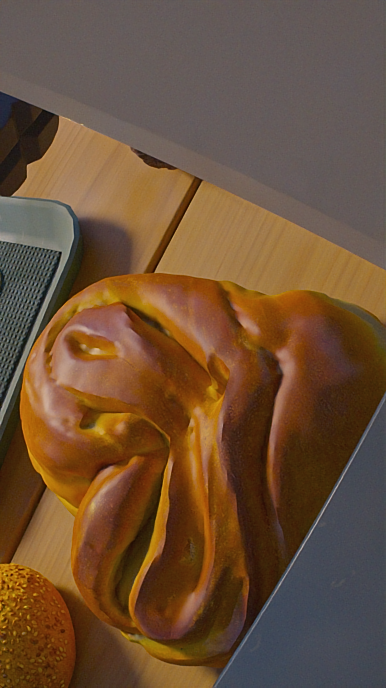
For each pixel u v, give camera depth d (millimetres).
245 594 210
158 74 52
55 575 292
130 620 230
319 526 155
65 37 53
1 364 343
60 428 247
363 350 221
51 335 274
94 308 267
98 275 335
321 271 275
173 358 239
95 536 230
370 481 152
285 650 149
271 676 148
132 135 62
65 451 246
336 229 59
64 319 276
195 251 310
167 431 232
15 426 324
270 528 214
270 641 151
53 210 343
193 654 221
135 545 245
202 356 235
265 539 213
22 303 349
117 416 243
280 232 291
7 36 56
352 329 225
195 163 61
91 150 369
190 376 236
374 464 153
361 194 53
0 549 313
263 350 226
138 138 62
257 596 211
